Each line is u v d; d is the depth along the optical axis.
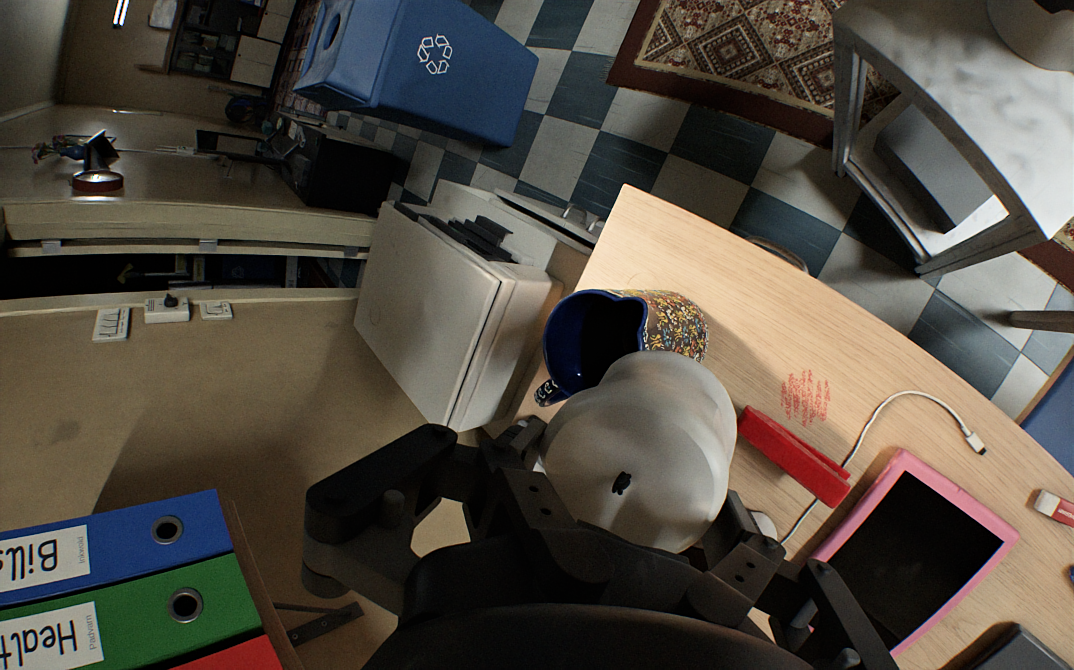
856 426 0.341
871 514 0.316
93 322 0.632
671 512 0.124
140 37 2.911
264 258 3.872
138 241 1.331
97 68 2.712
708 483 0.110
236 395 0.703
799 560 0.382
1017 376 0.554
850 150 0.670
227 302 0.929
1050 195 0.192
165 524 0.276
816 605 0.077
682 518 0.122
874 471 0.327
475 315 0.632
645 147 1.202
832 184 0.846
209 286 2.679
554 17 1.360
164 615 0.192
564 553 0.065
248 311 0.960
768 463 0.409
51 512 0.316
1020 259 0.526
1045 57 0.143
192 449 0.551
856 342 0.337
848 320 0.341
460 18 1.095
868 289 0.821
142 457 0.482
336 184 1.994
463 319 0.652
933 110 0.284
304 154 1.964
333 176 1.953
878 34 0.290
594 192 1.354
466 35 1.149
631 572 0.076
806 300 0.370
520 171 1.571
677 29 1.046
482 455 0.112
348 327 1.108
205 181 1.760
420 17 1.003
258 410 0.701
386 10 0.921
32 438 0.366
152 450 0.503
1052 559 0.171
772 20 0.843
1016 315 0.529
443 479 0.114
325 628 0.424
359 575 0.066
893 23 0.272
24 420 0.374
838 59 0.396
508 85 1.393
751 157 0.984
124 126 2.343
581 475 0.143
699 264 0.448
